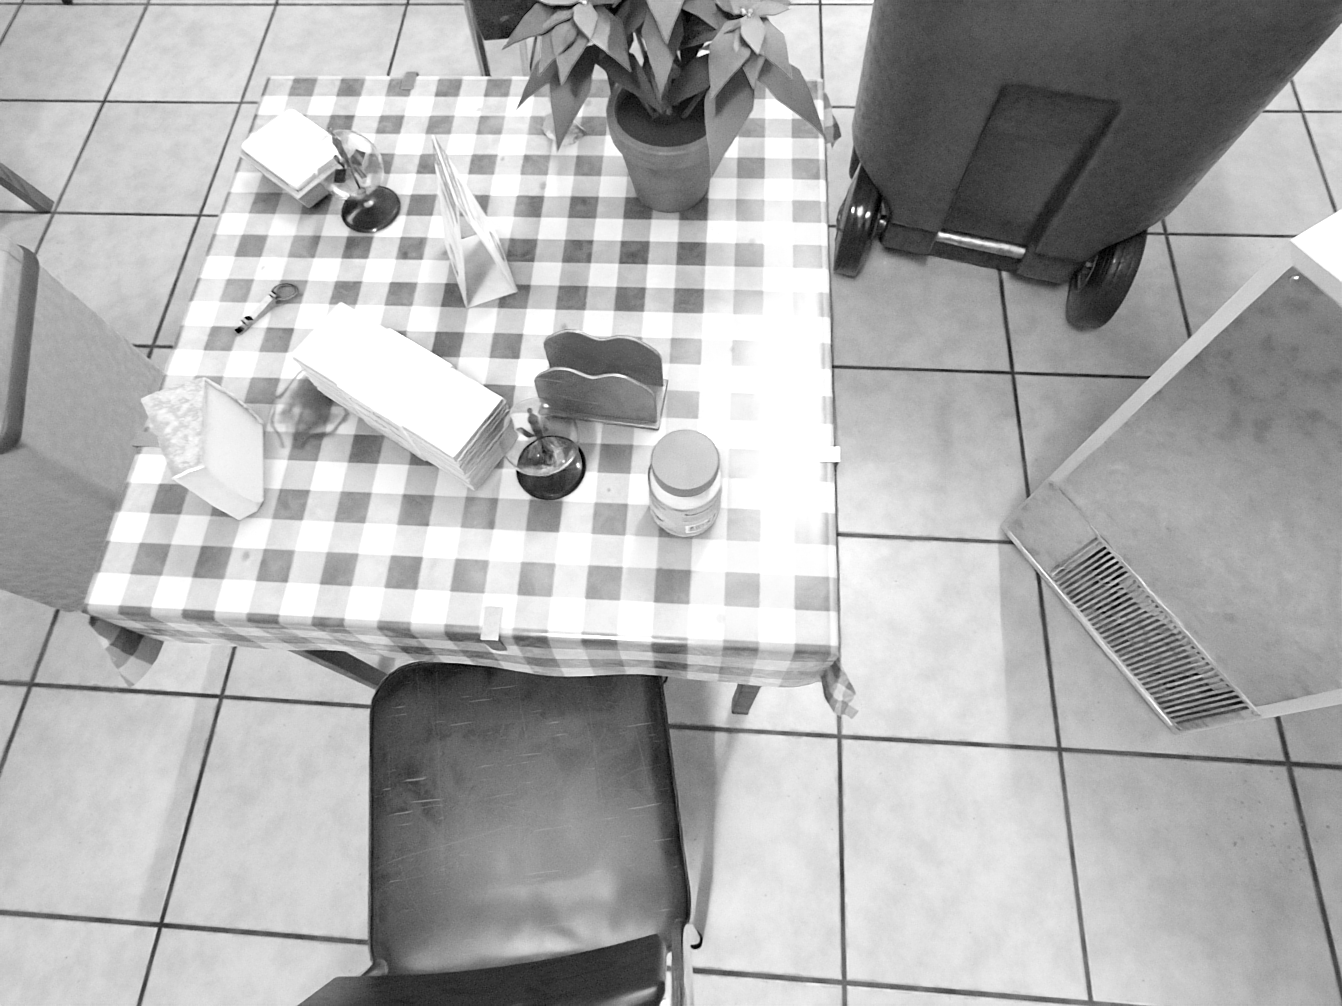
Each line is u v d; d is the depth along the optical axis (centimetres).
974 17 121.8
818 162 102.7
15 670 159.5
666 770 103.3
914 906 135.6
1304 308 84.2
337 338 85.4
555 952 95.6
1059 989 129.9
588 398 86.0
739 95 81.9
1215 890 134.3
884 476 166.5
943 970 131.7
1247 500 103.1
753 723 148.6
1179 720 139.0
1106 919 133.4
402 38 225.7
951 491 164.4
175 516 87.7
